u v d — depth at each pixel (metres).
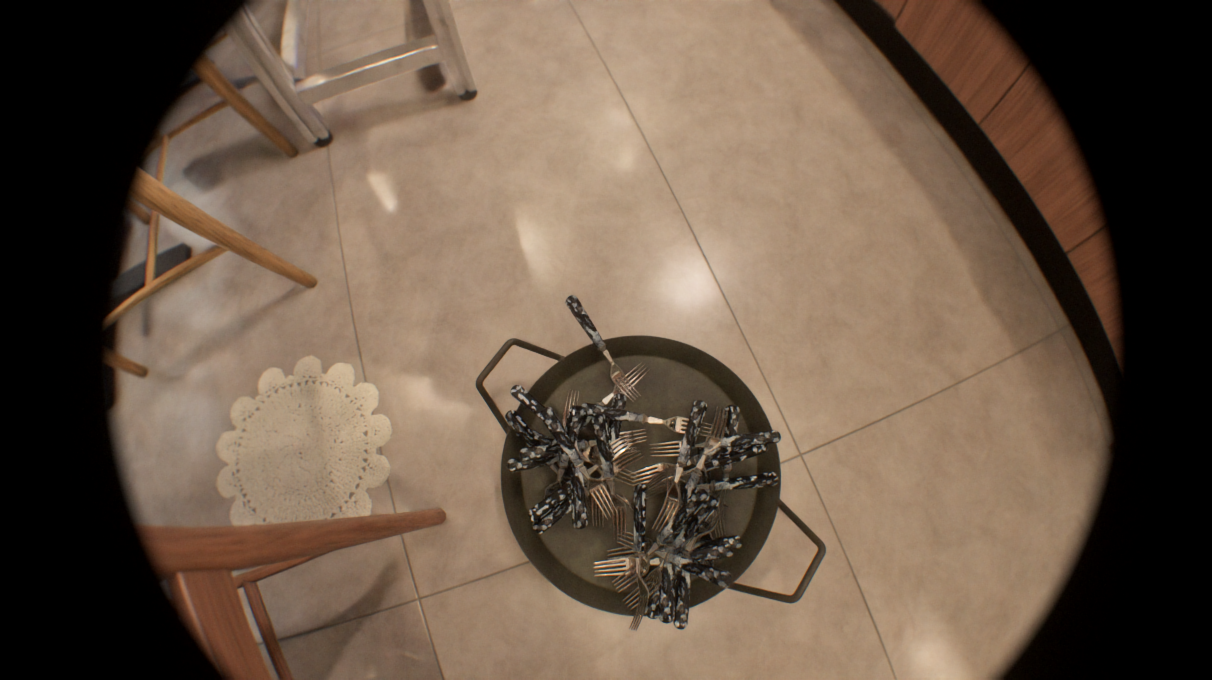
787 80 0.886
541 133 0.838
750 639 0.582
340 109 0.868
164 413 0.673
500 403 0.682
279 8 1.004
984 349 0.707
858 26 0.950
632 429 0.668
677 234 0.771
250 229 0.781
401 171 0.814
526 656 0.576
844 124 0.851
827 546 0.618
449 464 0.654
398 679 0.563
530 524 0.624
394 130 0.846
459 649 0.578
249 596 0.435
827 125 0.849
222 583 0.266
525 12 0.952
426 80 0.887
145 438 0.658
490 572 0.609
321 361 0.702
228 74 0.927
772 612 0.592
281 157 0.832
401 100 0.871
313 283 0.734
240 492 0.634
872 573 0.605
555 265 0.753
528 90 0.873
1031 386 0.687
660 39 0.920
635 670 0.571
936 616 0.584
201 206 0.802
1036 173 0.653
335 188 0.805
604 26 0.934
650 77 0.884
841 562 0.611
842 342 0.711
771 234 0.771
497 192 0.797
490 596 0.600
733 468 0.651
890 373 0.695
